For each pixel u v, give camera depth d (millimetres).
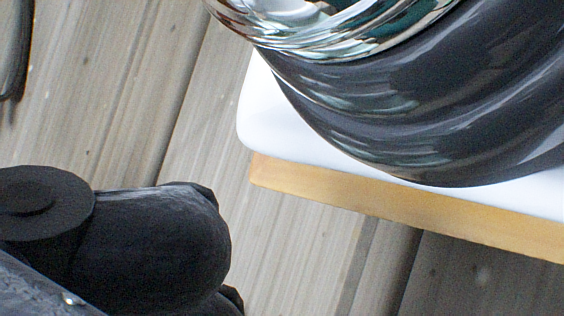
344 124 229
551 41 200
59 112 429
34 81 446
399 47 207
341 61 212
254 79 278
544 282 276
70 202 167
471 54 201
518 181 221
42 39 450
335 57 212
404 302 301
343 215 324
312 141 259
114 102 408
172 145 381
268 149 269
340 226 324
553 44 201
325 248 325
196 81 381
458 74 204
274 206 343
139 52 406
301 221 334
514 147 210
